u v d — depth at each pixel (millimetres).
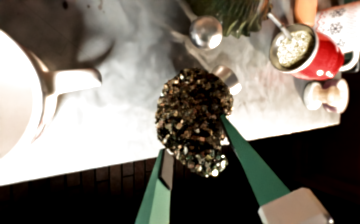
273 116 380
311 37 314
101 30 210
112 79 218
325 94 408
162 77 251
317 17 407
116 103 222
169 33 253
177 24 258
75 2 195
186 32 266
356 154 1565
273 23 367
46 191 915
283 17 383
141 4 231
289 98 407
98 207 1043
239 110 328
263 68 357
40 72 118
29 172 182
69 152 199
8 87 165
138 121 236
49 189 922
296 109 423
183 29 264
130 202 1135
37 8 179
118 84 222
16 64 167
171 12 253
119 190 1099
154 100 246
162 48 249
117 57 220
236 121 325
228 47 309
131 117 232
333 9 392
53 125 190
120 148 226
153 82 244
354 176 1580
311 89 424
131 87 230
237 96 324
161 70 249
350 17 360
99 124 213
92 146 210
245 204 1680
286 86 399
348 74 1572
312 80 455
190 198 1364
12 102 167
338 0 511
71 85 129
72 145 200
